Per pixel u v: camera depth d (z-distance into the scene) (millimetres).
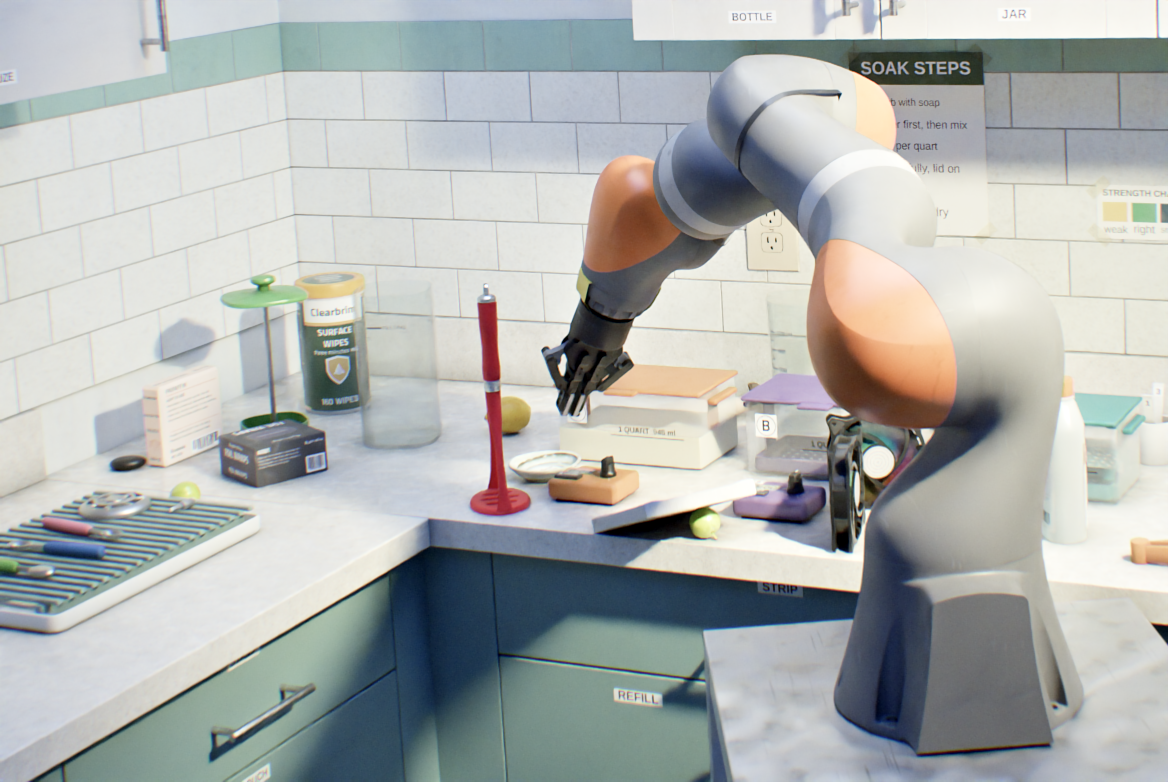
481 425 3218
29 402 3035
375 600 2750
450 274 3478
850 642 2142
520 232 3412
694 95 3251
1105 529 2615
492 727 2846
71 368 3110
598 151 3333
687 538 2660
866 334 2019
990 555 2055
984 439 2076
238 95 3446
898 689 2085
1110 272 3026
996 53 3047
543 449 3076
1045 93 3026
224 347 3433
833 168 2252
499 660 2826
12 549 2641
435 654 2866
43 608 2448
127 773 2330
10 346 3000
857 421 2721
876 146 2278
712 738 2345
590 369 2862
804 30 2818
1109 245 3021
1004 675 2016
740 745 2067
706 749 2716
